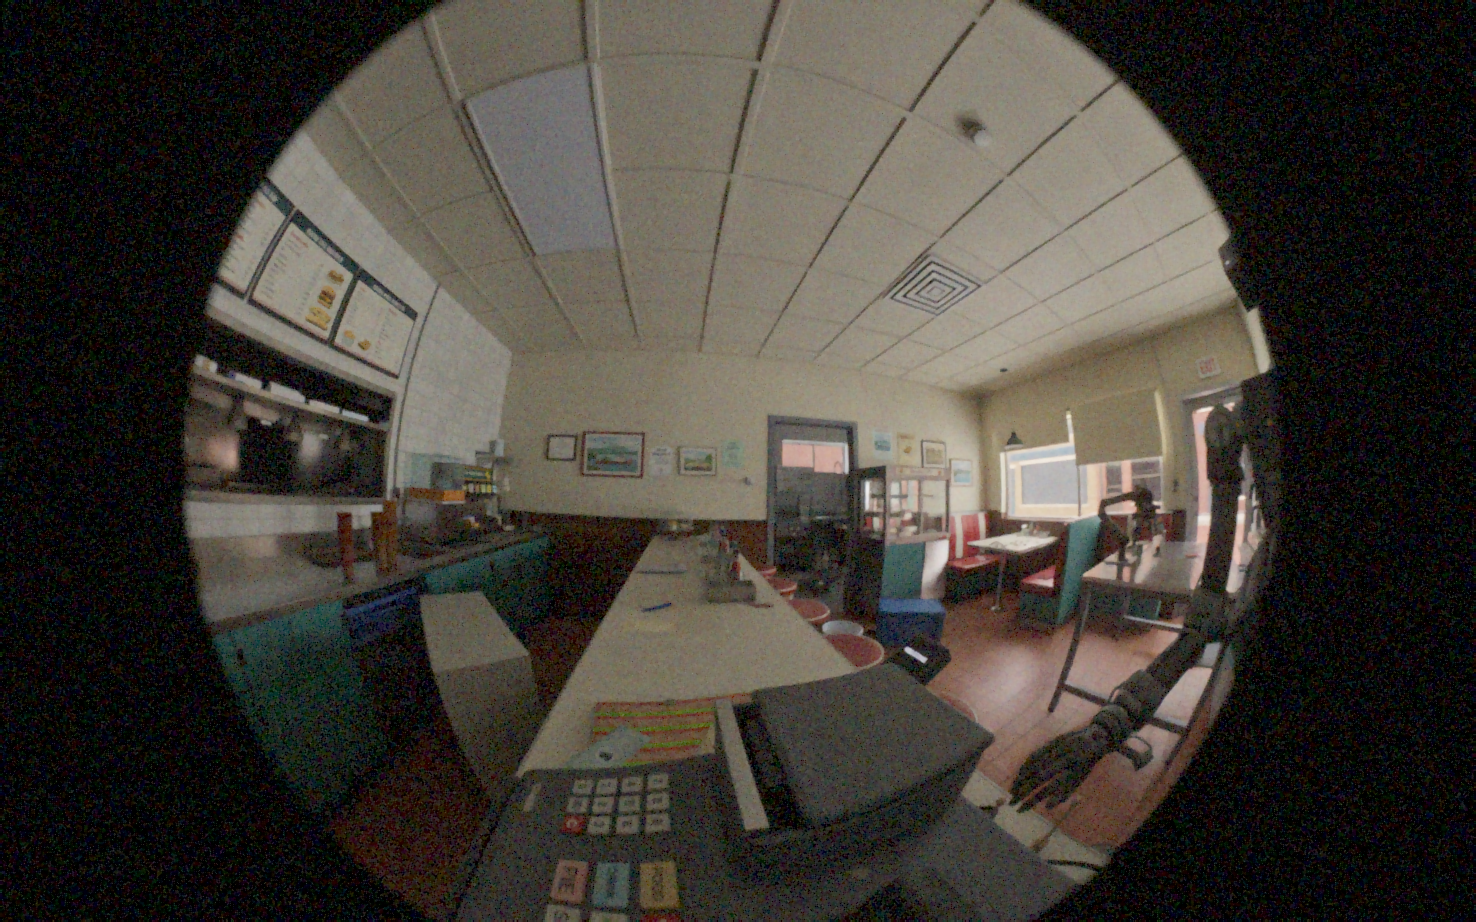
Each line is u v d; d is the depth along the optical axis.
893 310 2.108
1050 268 1.068
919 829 0.083
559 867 0.060
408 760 0.410
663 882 0.064
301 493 0.534
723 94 0.604
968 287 1.581
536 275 1.658
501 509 2.652
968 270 1.427
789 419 3.213
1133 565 0.686
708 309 2.308
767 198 1.196
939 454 3.523
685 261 1.723
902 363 3.083
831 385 3.345
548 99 0.470
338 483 1.905
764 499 3.111
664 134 0.794
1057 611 1.548
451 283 1.453
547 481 2.780
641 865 0.077
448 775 0.483
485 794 0.496
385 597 0.723
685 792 0.154
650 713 0.450
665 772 0.179
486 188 0.823
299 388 1.085
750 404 3.173
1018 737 0.726
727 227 1.415
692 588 1.302
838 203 1.173
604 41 0.279
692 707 0.483
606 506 2.860
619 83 0.495
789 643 0.782
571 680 0.518
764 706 0.184
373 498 1.037
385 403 1.193
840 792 0.094
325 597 0.355
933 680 1.545
